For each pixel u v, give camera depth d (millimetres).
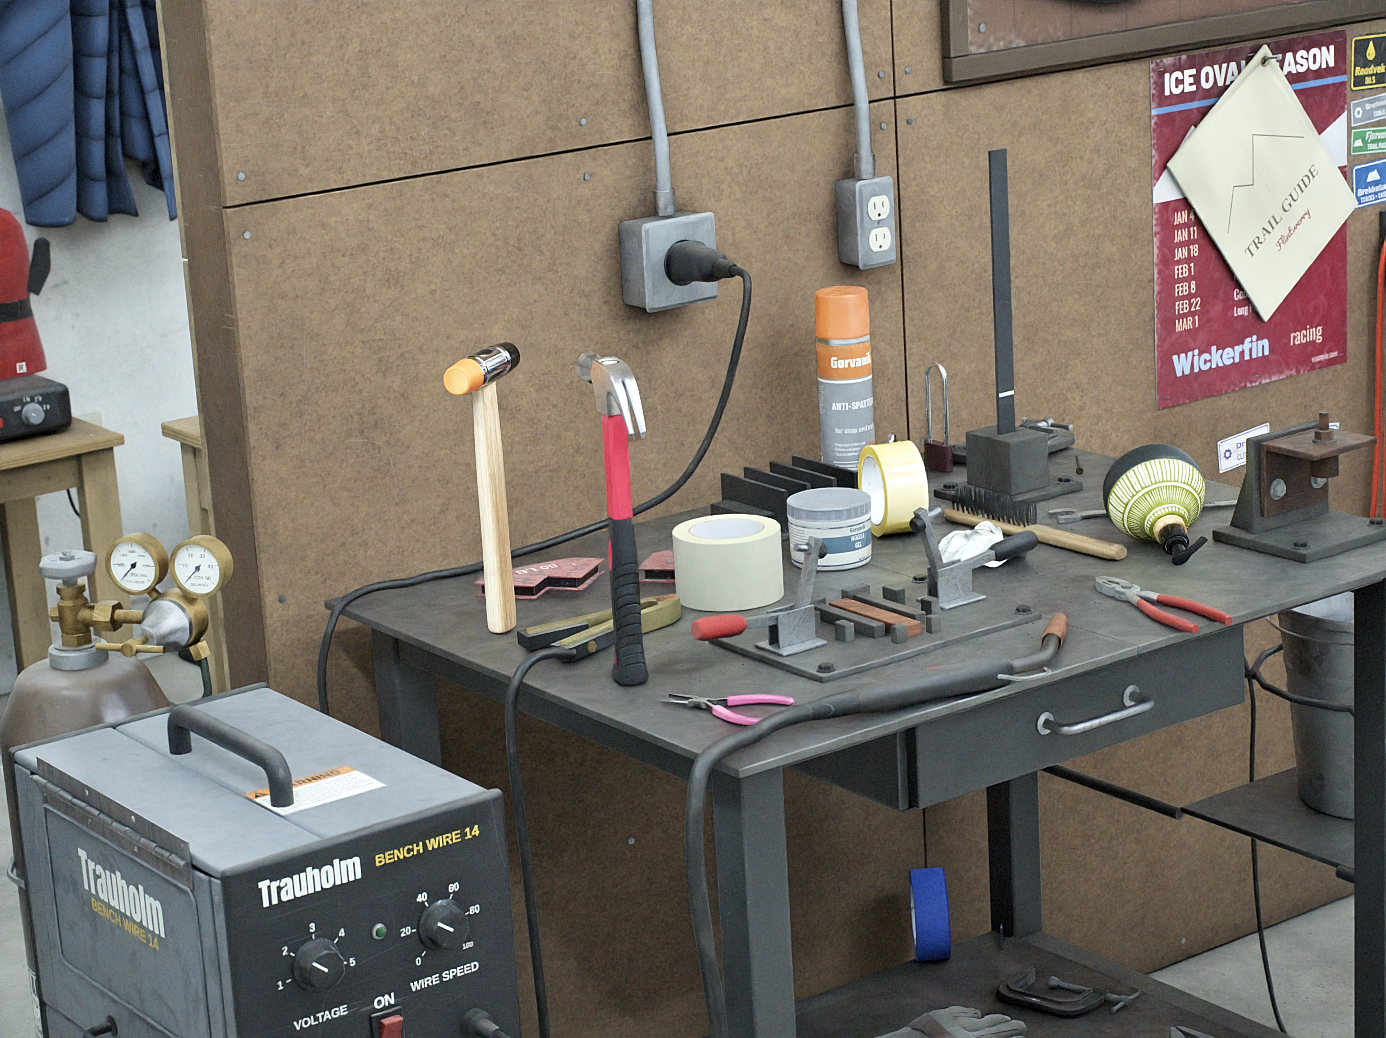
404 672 3425
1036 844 4054
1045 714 3171
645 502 3606
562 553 3572
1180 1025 3777
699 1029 3937
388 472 3512
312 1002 2753
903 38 3837
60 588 3168
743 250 3751
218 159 3325
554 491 3652
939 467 3824
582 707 3048
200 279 3417
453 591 3450
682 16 3635
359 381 3468
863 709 2956
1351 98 4327
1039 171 4009
